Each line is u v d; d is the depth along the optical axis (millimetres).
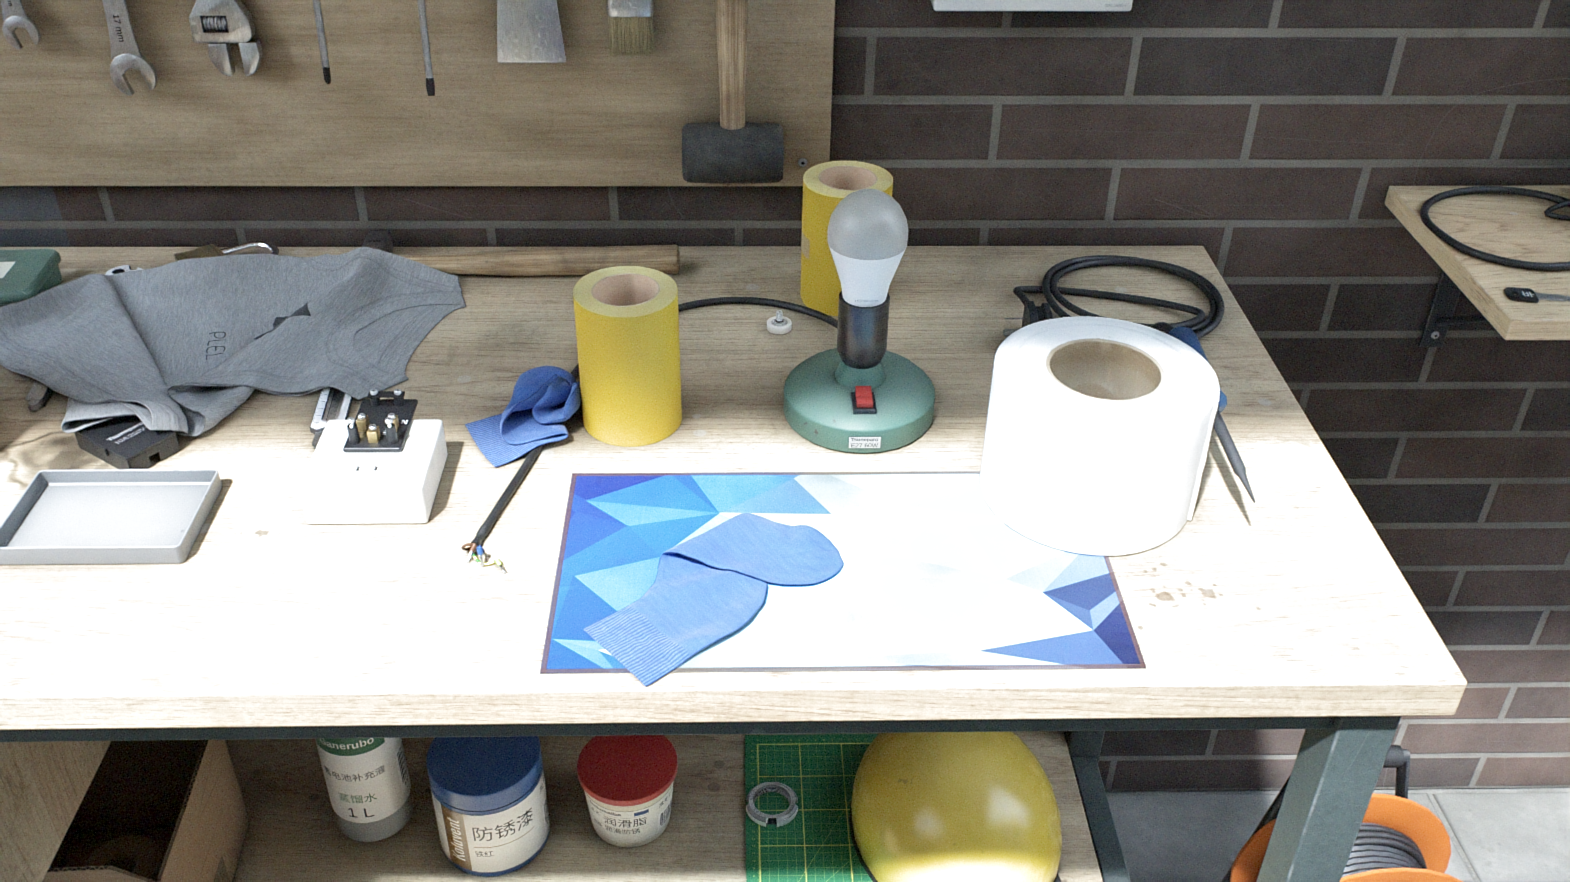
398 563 959
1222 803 1817
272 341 1169
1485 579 1635
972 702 875
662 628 903
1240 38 1260
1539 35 1265
